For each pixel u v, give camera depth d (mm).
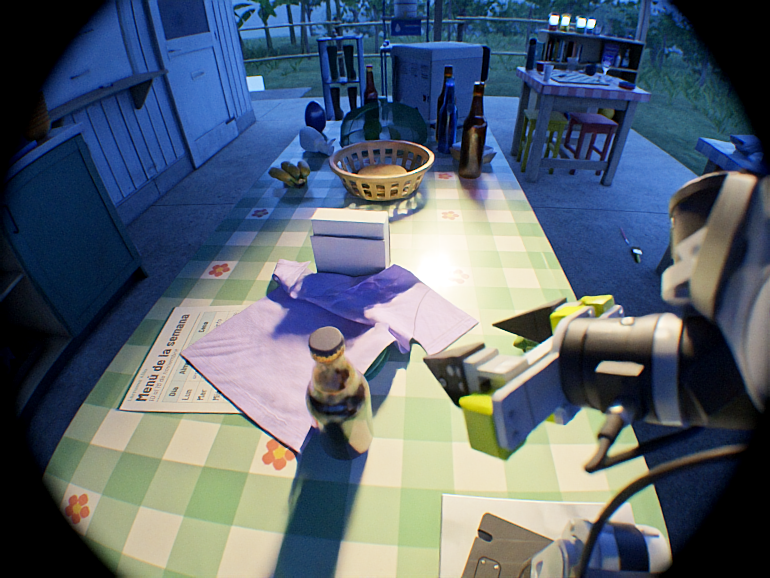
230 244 784
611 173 2621
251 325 582
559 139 2677
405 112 1185
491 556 310
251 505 370
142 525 345
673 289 152
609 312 241
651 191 2623
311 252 750
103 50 1974
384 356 521
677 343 144
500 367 184
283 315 598
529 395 171
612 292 1720
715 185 145
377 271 651
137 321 1651
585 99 2312
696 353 137
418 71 1527
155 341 560
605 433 138
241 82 3964
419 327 570
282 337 560
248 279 684
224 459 411
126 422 446
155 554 322
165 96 2708
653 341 153
